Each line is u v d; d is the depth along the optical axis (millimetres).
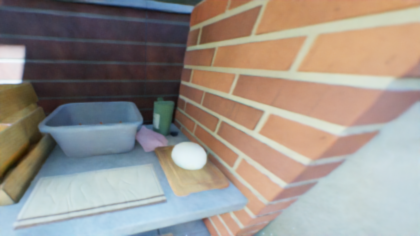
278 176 286
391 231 244
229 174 418
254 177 338
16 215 307
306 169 246
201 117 524
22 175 356
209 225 552
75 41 534
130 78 654
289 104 254
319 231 337
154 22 551
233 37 355
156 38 584
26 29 487
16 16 464
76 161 475
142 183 387
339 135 203
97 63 591
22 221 289
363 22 174
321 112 215
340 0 186
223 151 433
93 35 535
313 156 231
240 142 367
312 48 218
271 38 274
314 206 341
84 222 298
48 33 505
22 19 471
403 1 147
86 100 671
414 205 222
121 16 520
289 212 395
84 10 490
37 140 546
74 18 496
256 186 336
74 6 479
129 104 630
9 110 337
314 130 226
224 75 397
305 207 359
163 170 440
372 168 256
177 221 331
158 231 566
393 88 169
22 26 481
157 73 667
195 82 542
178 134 672
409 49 148
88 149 469
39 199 332
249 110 331
